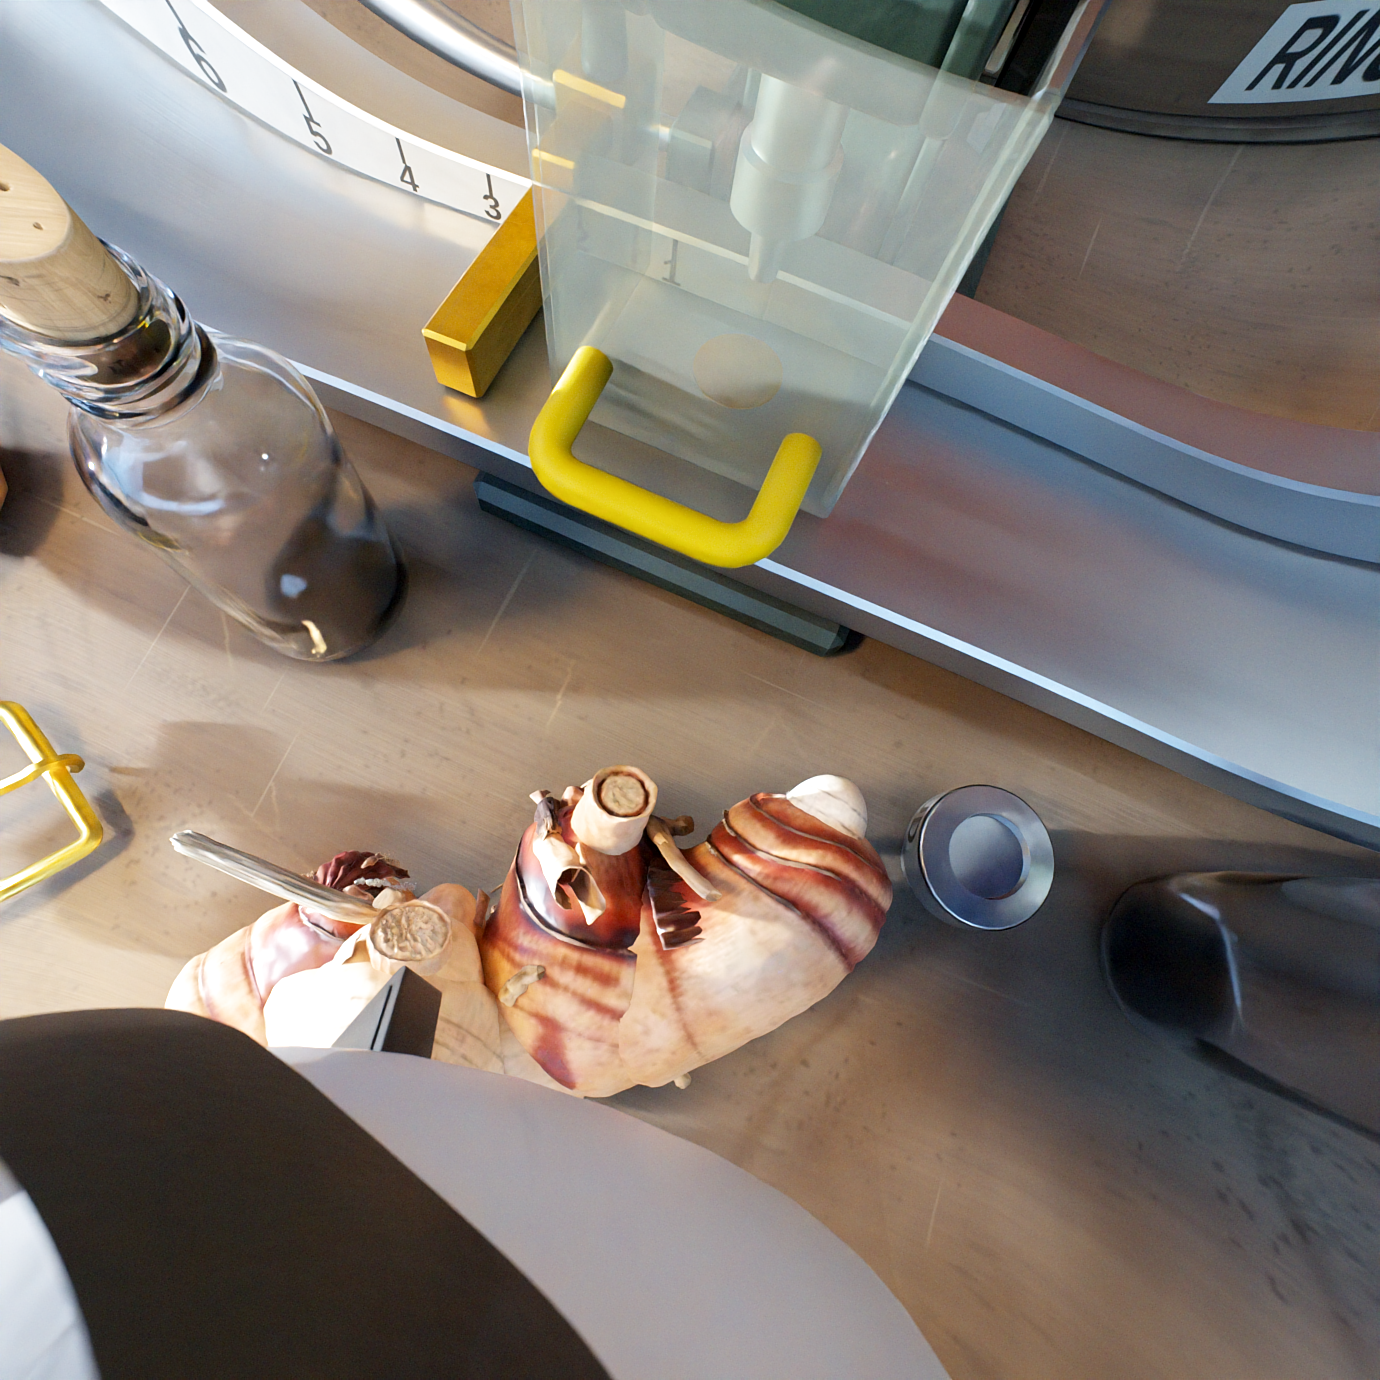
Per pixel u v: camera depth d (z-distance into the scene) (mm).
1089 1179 153
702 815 170
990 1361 144
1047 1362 145
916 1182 151
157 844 160
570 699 176
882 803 174
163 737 167
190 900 157
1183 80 237
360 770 168
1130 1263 150
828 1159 151
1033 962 166
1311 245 234
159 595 177
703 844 134
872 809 174
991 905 144
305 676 173
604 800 118
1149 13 230
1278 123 241
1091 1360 146
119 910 155
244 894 158
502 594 183
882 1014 160
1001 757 180
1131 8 230
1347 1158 160
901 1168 151
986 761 179
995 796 151
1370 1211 158
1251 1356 150
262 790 165
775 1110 153
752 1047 157
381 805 166
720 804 171
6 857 157
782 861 122
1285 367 222
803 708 180
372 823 165
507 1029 117
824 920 119
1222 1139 158
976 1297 146
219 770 165
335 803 165
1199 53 233
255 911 157
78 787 157
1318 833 180
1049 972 165
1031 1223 150
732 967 117
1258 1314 151
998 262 228
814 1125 153
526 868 128
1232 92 237
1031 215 236
